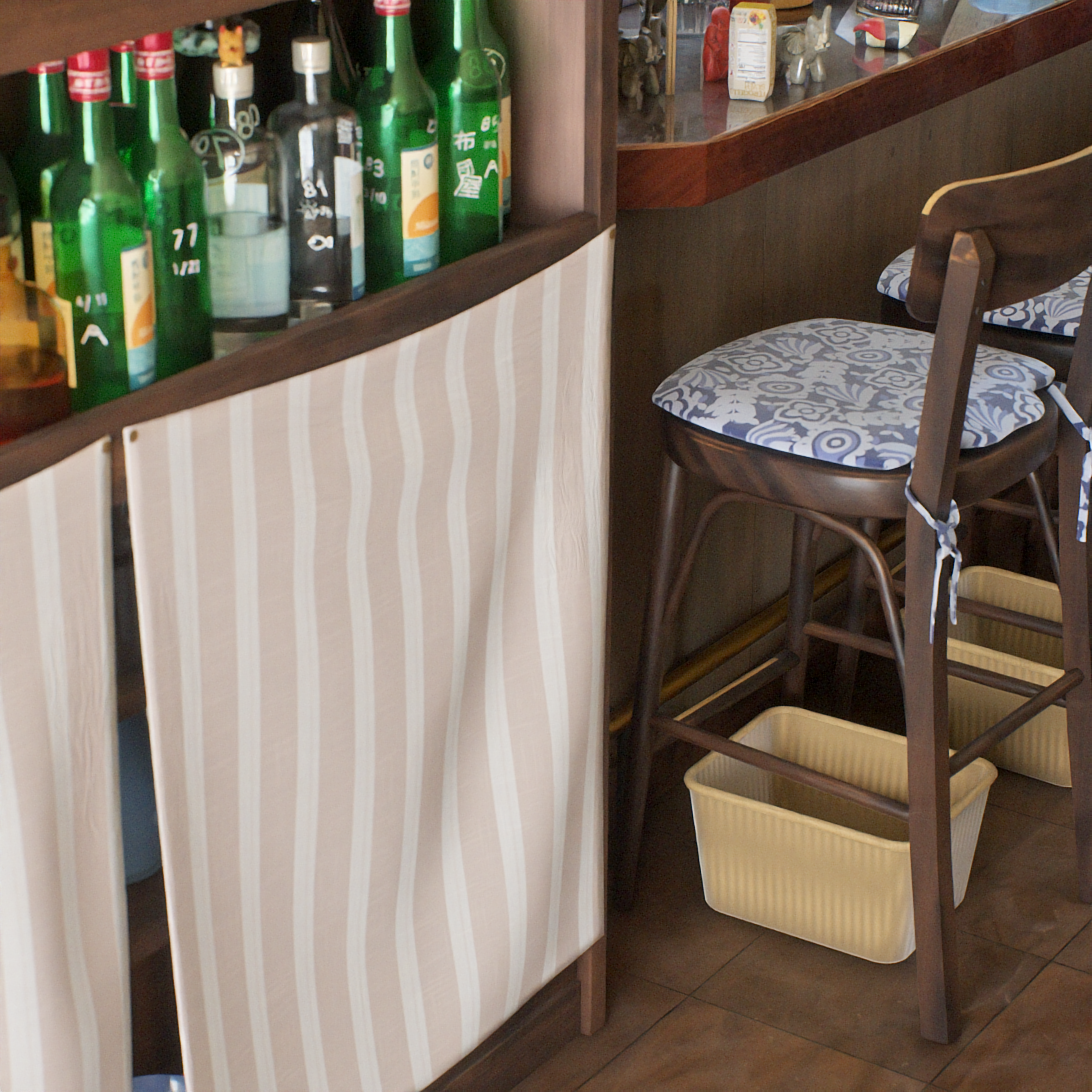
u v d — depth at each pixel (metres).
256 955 2.459
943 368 2.731
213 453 2.226
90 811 2.203
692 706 3.545
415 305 2.417
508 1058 2.884
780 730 3.360
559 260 2.593
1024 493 4.284
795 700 3.435
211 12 2.107
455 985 2.724
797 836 3.120
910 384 2.989
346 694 2.456
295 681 2.392
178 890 2.314
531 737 2.730
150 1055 2.759
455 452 2.506
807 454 2.849
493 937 2.750
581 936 2.926
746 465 2.900
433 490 2.501
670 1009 3.051
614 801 3.413
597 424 2.707
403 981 2.669
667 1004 3.060
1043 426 2.975
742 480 2.910
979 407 2.925
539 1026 2.923
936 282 2.700
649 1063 2.952
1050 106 4.048
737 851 3.181
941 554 2.805
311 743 2.436
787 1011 3.048
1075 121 4.137
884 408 2.928
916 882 2.946
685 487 3.034
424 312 2.430
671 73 3.007
